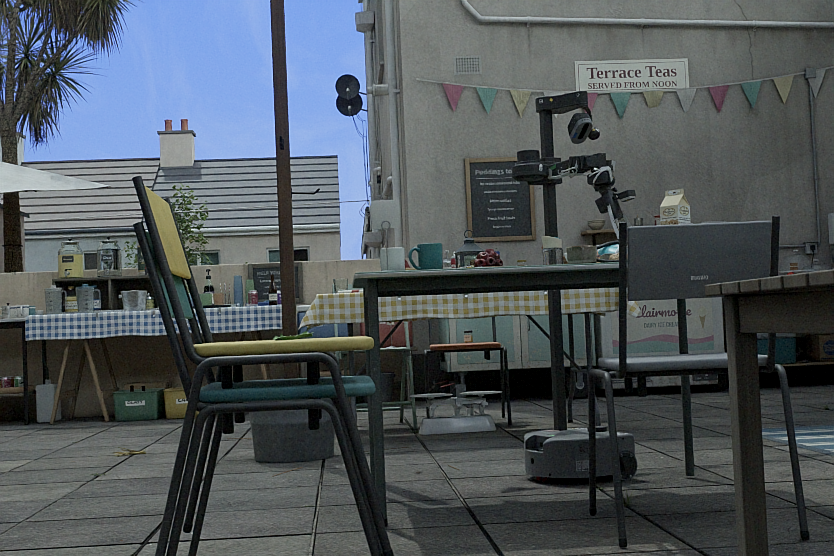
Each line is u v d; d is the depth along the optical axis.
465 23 8.430
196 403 2.183
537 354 7.691
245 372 8.212
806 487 3.485
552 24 8.473
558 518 3.124
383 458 3.119
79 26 12.728
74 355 8.139
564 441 3.744
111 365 8.039
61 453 5.518
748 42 8.568
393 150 8.626
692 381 7.797
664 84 8.504
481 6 8.444
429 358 8.305
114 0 12.910
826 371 8.498
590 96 8.441
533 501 3.439
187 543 2.985
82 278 7.877
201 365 2.184
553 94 8.420
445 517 3.220
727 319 1.855
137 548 2.960
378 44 12.328
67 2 13.456
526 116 8.430
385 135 11.517
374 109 13.234
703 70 8.535
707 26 8.552
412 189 8.350
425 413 7.061
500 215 8.375
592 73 8.471
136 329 7.426
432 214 8.352
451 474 4.135
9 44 12.796
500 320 7.684
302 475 4.291
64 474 4.647
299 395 2.228
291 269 4.907
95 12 12.965
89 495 3.986
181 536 3.093
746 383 1.825
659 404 6.988
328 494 3.766
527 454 3.873
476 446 5.044
